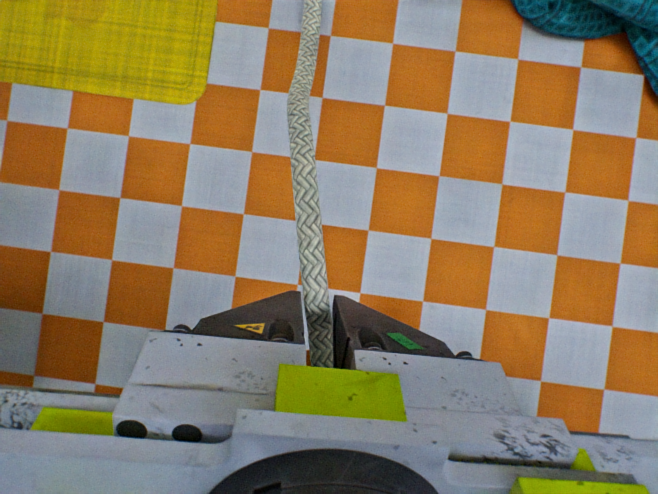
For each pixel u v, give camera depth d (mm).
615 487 117
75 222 303
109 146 303
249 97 302
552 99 299
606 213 298
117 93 301
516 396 298
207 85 303
